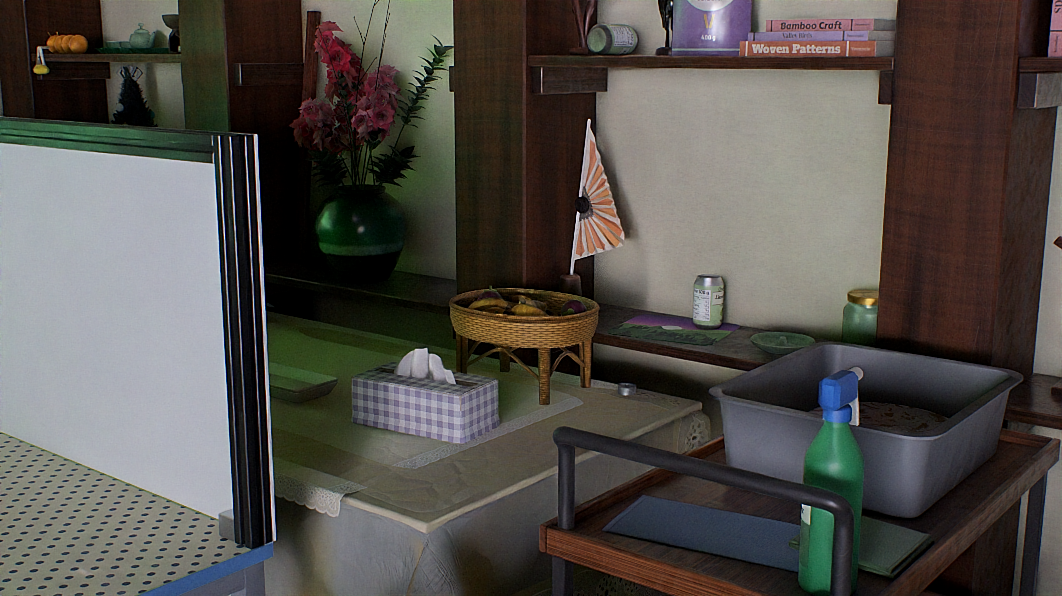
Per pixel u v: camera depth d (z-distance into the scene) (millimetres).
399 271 3287
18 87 3892
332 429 2171
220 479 1793
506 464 1986
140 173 1797
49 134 1887
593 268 2869
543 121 2639
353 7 3250
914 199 2069
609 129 2784
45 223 2001
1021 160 2021
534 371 2567
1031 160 2067
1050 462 1848
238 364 1649
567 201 2750
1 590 1574
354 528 1831
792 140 2496
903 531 1532
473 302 2420
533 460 2007
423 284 3103
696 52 2416
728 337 2531
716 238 2650
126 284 1872
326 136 3087
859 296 2312
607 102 2775
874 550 1471
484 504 1840
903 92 2051
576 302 2356
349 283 3112
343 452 2046
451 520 1780
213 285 1724
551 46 2627
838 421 1341
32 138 1905
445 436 2101
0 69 3946
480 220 2713
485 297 2463
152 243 1807
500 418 2237
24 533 1760
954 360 1927
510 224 2659
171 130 1703
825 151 2454
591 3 2596
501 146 2638
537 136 2630
